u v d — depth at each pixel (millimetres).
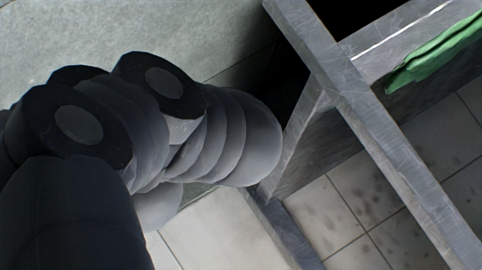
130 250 116
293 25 1504
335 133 1813
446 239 1429
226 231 1991
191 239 1976
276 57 1961
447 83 2025
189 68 1745
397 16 1533
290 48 1965
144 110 139
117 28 1455
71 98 131
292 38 1520
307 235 2009
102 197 120
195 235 1980
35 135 123
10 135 126
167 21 1535
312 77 1555
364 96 1482
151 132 139
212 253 1973
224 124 150
